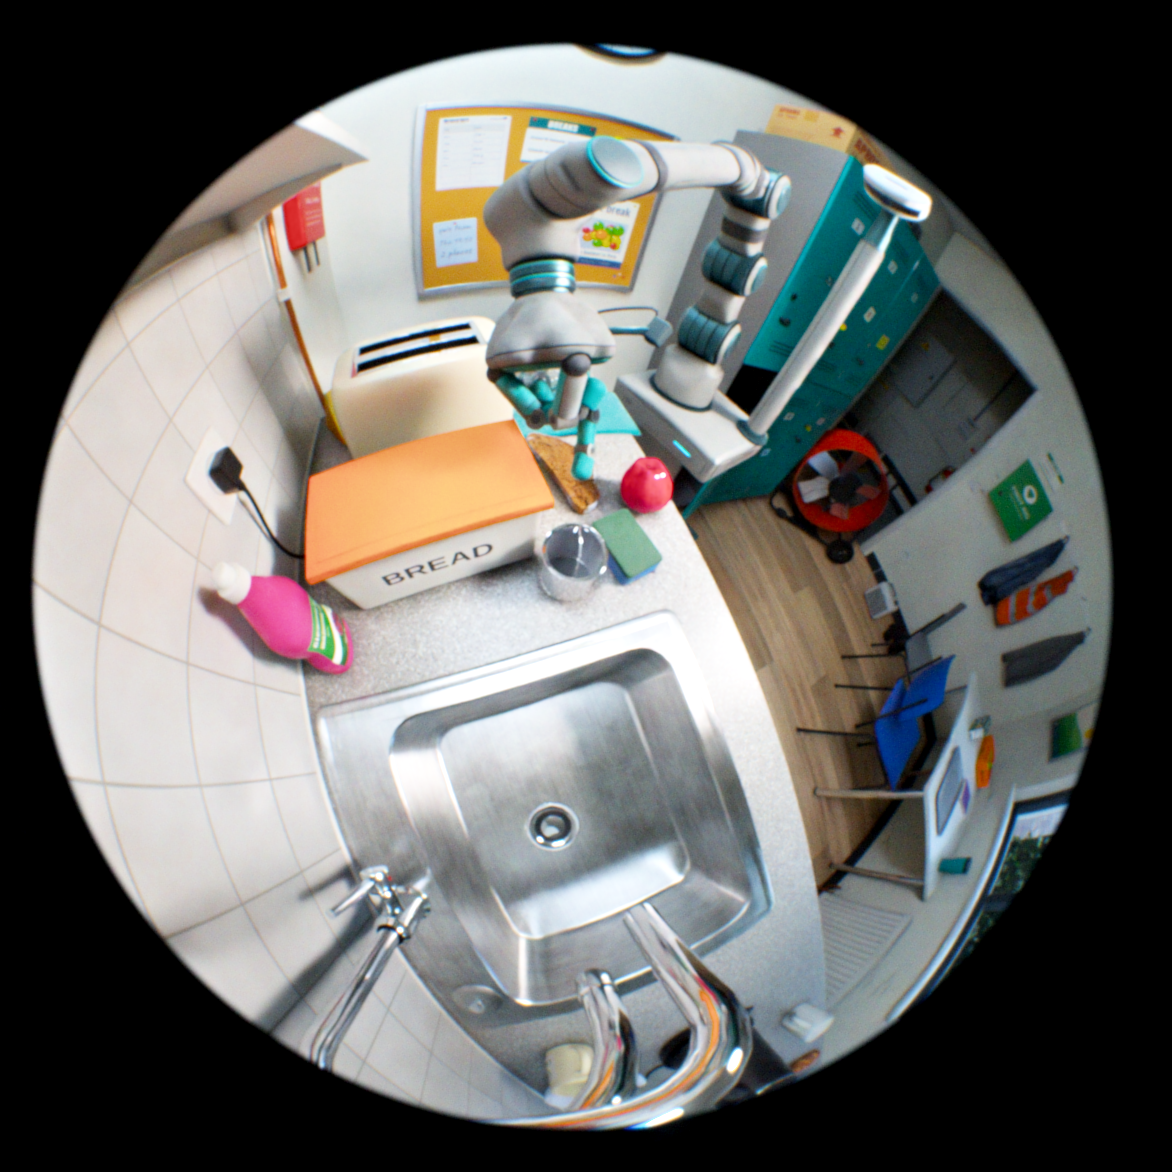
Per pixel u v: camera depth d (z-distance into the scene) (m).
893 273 0.354
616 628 0.421
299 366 0.395
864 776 1.254
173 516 0.131
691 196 0.491
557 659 0.394
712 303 0.439
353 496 0.295
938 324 0.988
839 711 1.403
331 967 0.095
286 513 0.361
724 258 0.335
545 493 0.332
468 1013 0.158
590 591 0.440
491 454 0.342
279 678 0.274
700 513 1.748
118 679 0.054
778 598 1.618
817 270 0.439
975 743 0.655
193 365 0.117
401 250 0.502
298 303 0.329
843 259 0.378
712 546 1.669
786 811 0.349
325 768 0.288
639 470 0.439
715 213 0.523
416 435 0.395
